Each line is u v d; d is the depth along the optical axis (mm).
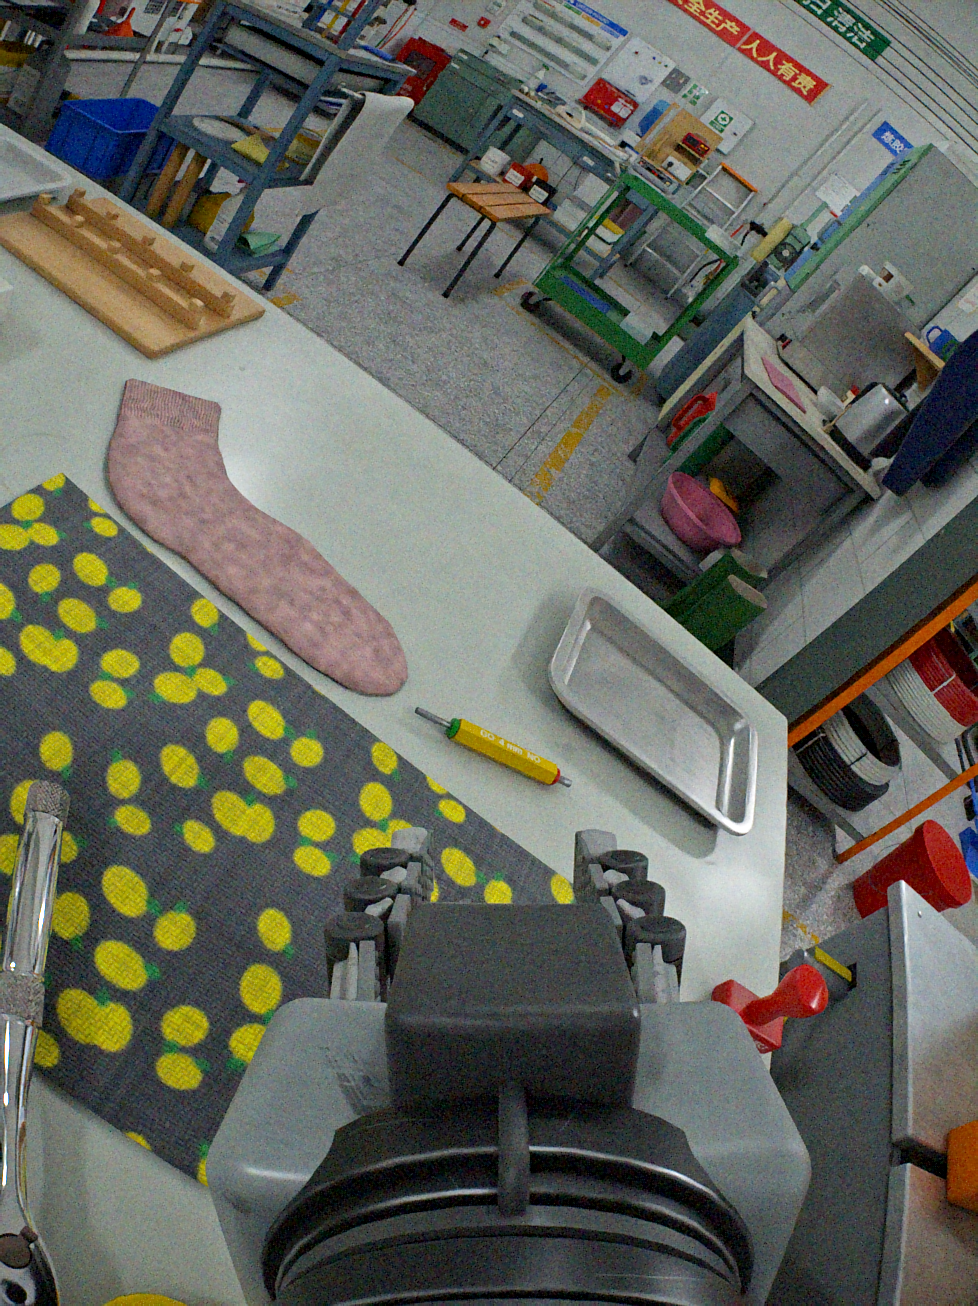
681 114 4252
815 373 2347
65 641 301
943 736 1902
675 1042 114
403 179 4023
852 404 2079
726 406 1998
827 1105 569
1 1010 187
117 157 1776
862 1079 558
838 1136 531
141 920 254
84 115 1651
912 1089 497
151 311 466
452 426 2356
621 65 5160
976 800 3111
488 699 444
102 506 358
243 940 274
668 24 4847
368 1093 100
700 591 2107
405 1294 60
